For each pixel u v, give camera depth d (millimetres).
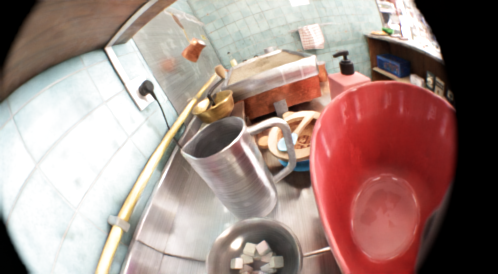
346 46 1021
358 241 111
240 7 1030
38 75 81
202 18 1134
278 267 140
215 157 160
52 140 121
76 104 175
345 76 208
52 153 118
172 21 622
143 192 285
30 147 75
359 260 85
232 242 196
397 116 114
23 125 61
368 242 99
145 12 218
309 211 199
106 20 147
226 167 167
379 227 100
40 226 57
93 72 213
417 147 82
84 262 100
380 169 151
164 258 233
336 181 155
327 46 1098
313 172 96
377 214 116
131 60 332
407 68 499
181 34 692
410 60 433
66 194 127
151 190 308
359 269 68
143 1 169
